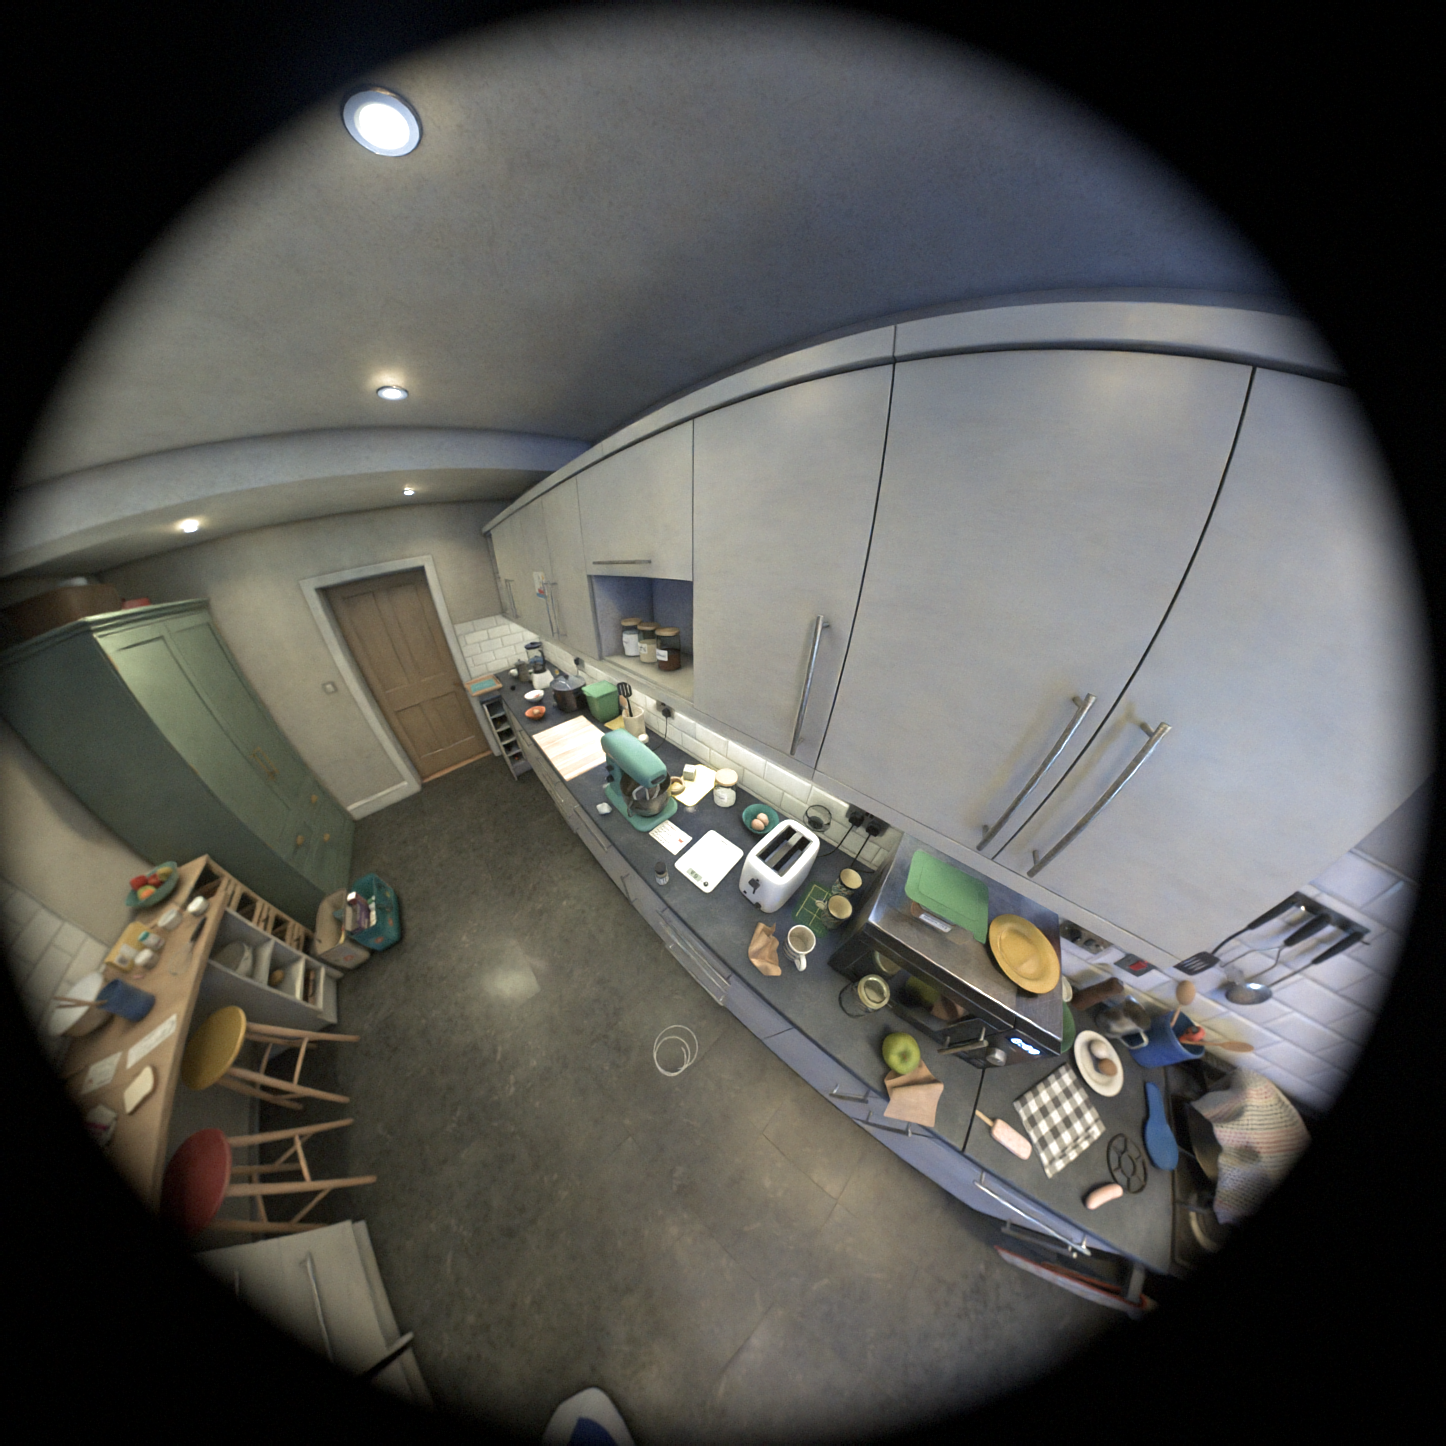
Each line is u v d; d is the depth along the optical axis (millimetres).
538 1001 1171
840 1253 389
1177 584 150
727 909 870
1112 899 266
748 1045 1066
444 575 1959
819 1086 770
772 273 303
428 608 2082
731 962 731
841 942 705
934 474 288
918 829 497
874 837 925
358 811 1966
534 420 853
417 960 1210
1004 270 179
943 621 358
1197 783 170
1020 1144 267
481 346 421
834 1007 615
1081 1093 303
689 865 990
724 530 553
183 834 591
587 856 1964
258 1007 539
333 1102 555
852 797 586
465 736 2743
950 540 310
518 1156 627
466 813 2202
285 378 261
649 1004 1218
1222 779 148
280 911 974
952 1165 371
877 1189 545
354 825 1897
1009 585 282
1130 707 218
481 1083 821
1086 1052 368
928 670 398
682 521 616
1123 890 253
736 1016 1078
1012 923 499
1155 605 172
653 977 1332
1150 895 223
